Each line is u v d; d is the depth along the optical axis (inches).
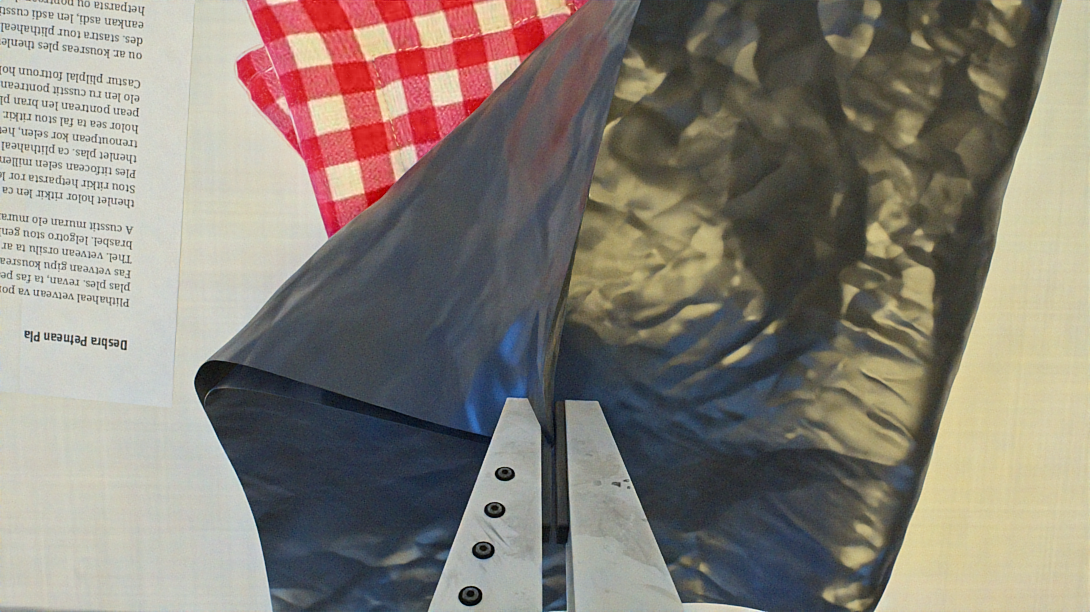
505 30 9.45
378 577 11.25
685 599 11.48
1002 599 11.70
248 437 9.84
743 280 9.61
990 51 9.74
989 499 11.53
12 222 10.68
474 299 7.25
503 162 7.66
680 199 9.37
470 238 7.59
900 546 10.74
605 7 7.47
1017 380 11.35
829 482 10.59
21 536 11.15
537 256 6.80
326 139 9.30
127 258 10.78
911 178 9.97
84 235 10.73
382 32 9.38
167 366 10.95
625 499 5.51
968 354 11.29
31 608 11.27
